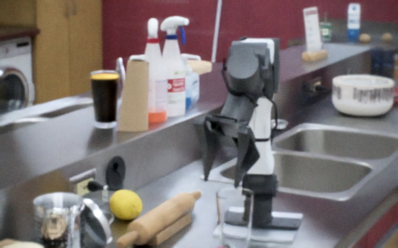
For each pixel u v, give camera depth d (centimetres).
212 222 211.4
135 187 237.7
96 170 219.8
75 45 689.2
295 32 640.0
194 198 214.1
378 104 329.6
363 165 264.8
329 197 230.3
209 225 209.2
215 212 219.0
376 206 223.7
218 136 161.1
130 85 240.1
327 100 366.1
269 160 197.7
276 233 200.5
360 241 221.2
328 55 396.3
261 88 162.6
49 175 202.3
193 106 278.1
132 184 236.2
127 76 240.5
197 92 280.4
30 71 645.6
